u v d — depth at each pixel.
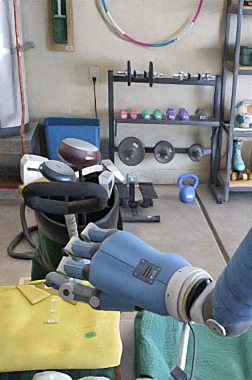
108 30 4.268
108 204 1.629
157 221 4.047
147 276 0.942
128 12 4.237
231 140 4.352
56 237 1.600
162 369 1.109
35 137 4.276
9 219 3.934
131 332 1.307
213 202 4.526
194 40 4.399
